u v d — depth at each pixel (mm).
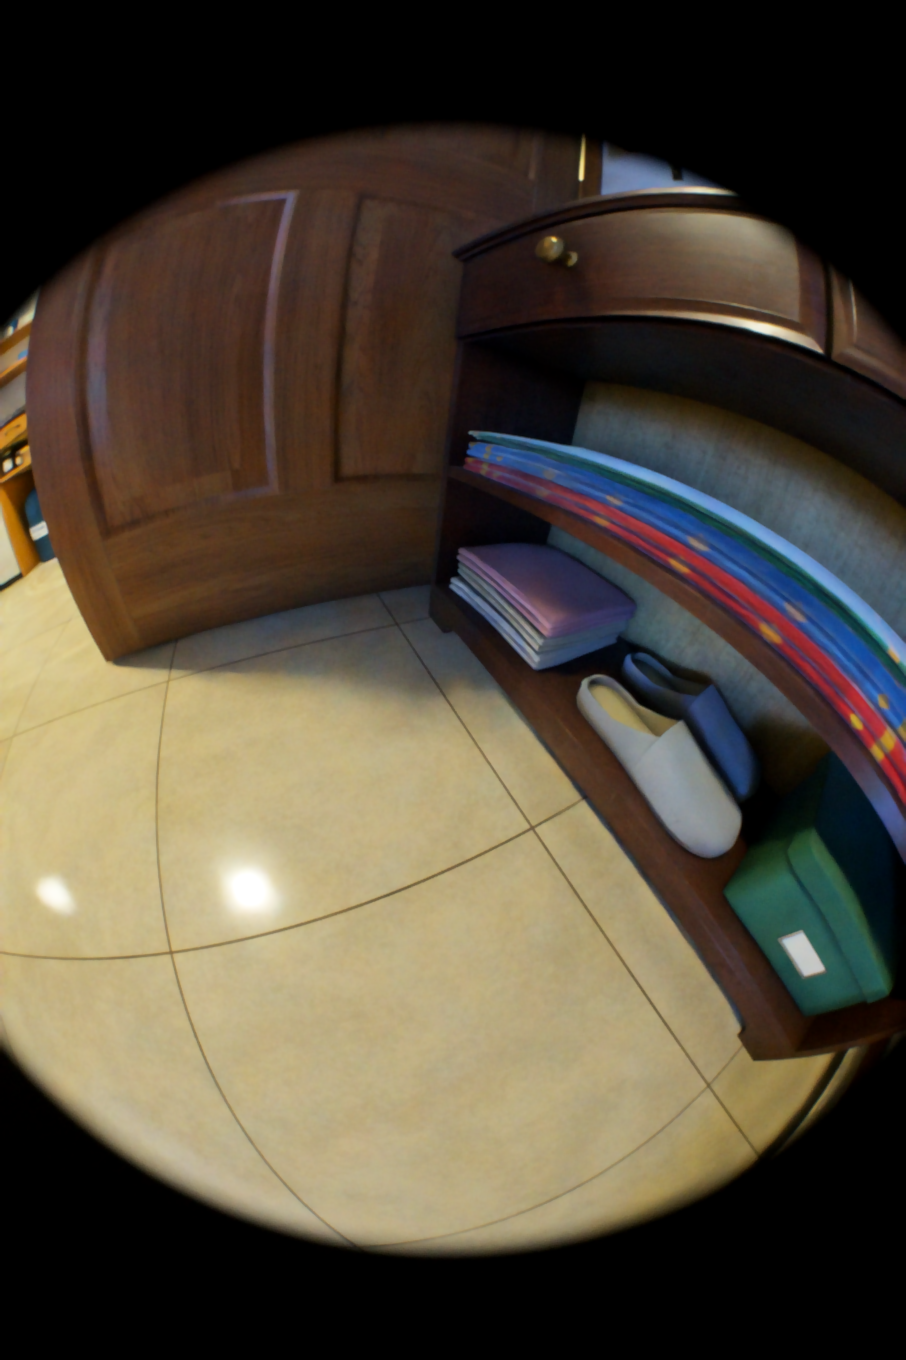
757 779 305
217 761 375
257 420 362
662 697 400
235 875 282
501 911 296
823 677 135
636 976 239
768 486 244
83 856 231
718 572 191
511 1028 208
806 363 54
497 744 451
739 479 275
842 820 159
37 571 799
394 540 619
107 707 396
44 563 861
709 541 190
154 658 490
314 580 598
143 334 155
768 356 77
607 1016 210
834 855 137
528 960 259
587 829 369
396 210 140
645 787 312
